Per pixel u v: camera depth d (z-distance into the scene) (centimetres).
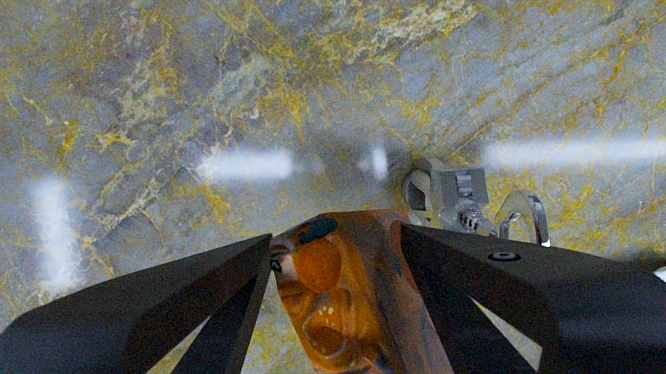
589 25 31.2
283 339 34.9
